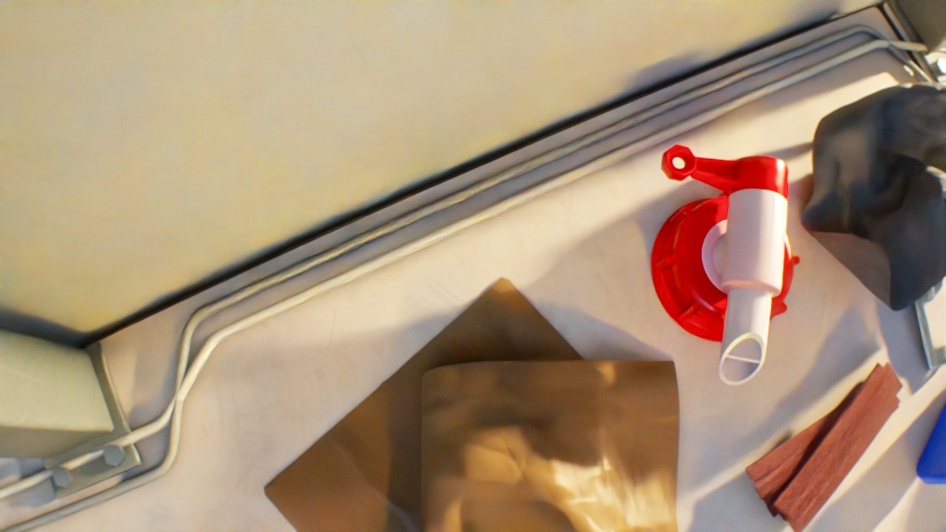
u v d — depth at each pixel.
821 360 0.354
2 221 0.211
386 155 0.326
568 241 0.367
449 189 0.373
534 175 0.376
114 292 0.320
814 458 0.326
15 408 0.242
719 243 0.332
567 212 0.371
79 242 0.256
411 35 0.237
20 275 0.253
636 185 0.376
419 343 0.353
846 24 0.409
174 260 0.321
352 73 0.243
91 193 0.229
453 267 0.363
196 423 0.340
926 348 0.353
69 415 0.288
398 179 0.363
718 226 0.341
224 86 0.213
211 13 0.177
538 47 0.290
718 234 0.340
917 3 0.388
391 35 0.232
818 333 0.357
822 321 0.359
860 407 0.331
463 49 0.264
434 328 0.355
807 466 0.325
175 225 0.288
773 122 0.388
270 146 0.265
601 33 0.304
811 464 0.325
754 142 0.384
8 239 0.223
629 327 0.357
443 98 0.297
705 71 0.396
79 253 0.265
